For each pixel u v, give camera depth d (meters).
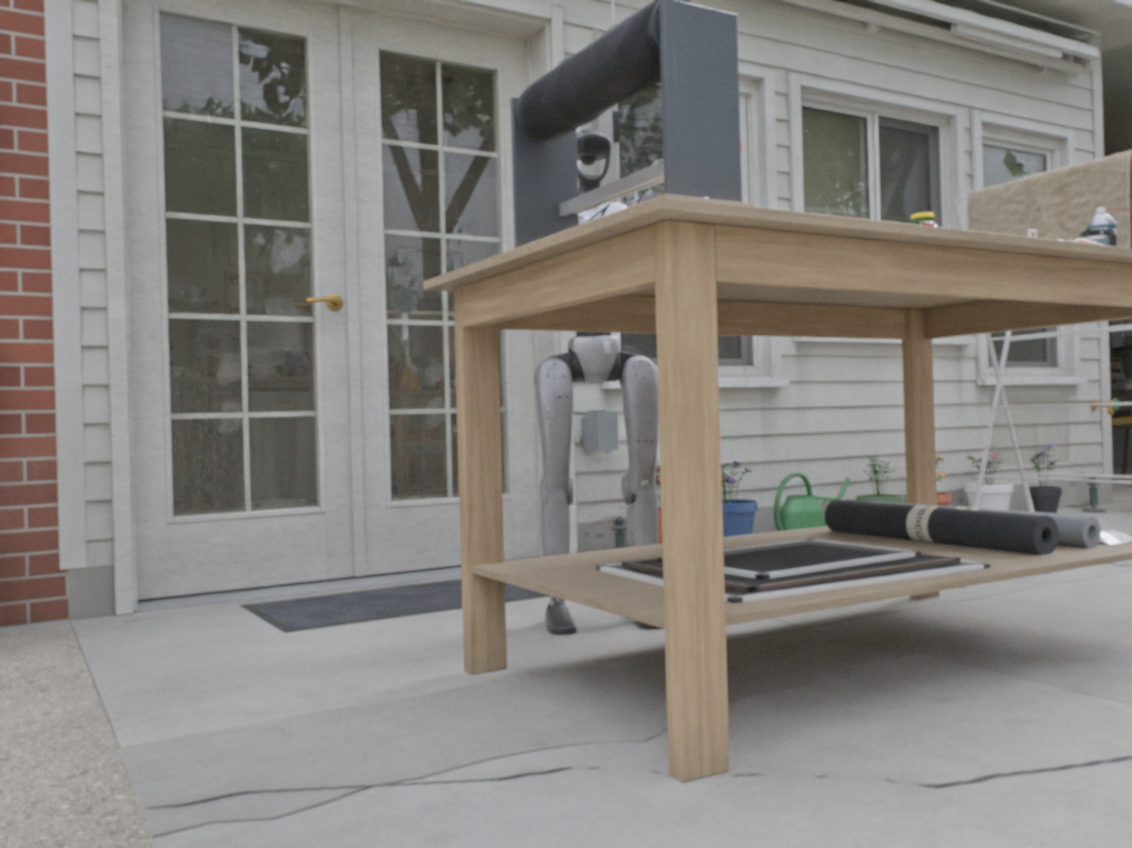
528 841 1.276
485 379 2.148
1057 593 2.873
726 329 2.514
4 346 2.809
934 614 2.622
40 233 2.859
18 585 2.817
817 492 4.390
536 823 1.332
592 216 2.462
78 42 2.926
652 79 1.582
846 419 4.485
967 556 2.070
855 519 2.470
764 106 4.239
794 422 4.325
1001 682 1.956
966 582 1.802
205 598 3.153
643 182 1.686
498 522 2.159
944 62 4.863
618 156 3.936
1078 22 5.333
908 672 2.049
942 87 4.851
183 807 1.424
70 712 1.926
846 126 4.834
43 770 1.599
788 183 4.332
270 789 1.485
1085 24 5.364
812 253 1.610
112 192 2.935
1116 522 4.573
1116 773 1.459
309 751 1.653
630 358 2.633
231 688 2.069
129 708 1.942
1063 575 3.176
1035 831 1.266
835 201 4.789
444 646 2.401
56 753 1.682
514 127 1.891
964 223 4.875
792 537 2.466
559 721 1.779
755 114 4.270
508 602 2.962
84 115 2.932
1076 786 1.413
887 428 4.611
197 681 2.135
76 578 2.891
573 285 1.707
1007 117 5.056
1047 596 2.831
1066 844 1.227
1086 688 1.900
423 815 1.370
